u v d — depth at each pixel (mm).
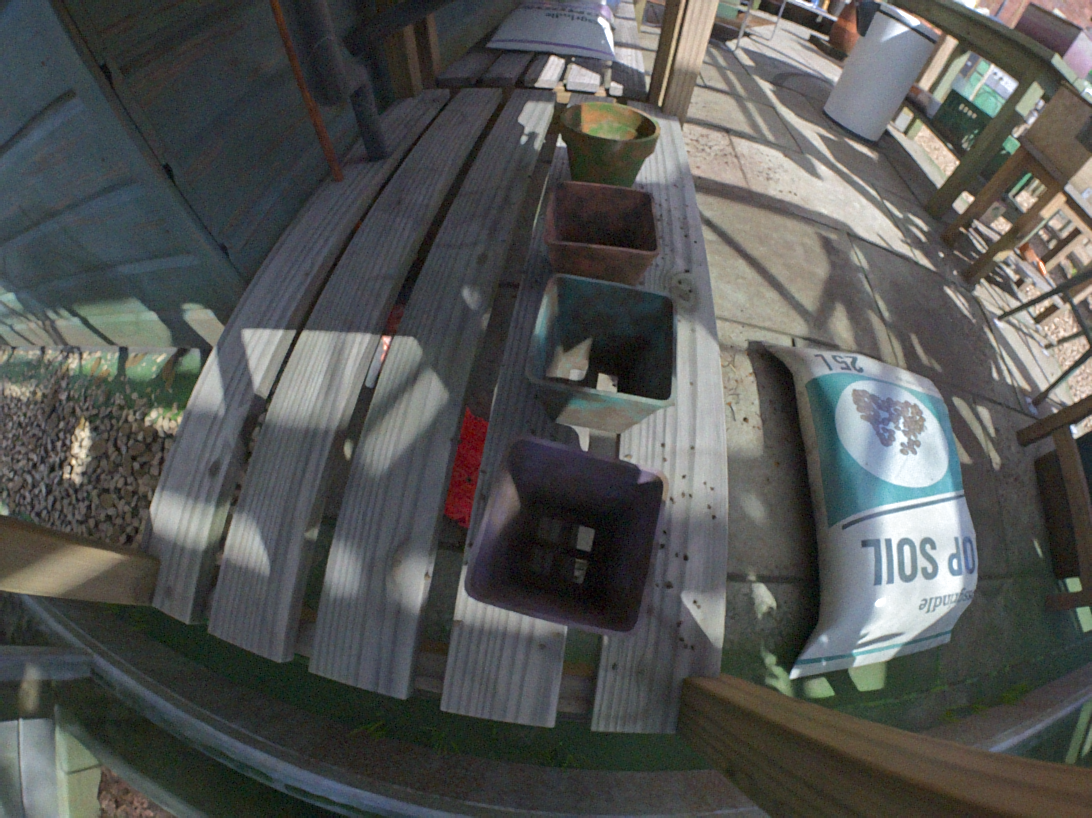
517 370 329
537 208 744
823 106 1257
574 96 552
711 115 1010
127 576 212
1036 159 469
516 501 250
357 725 401
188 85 205
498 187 427
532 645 252
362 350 333
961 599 380
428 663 261
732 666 446
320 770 276
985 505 540
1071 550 437
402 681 238
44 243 268
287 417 306
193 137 247
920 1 603
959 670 424
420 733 404
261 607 248
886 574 375
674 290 372
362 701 414
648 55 1265
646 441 310
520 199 420
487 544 208
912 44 673
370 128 404
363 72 306
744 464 553
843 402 464
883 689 423
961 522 410
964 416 614
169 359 584
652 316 280
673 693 241
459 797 293
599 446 554
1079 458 430
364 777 289
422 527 279
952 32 702
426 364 329
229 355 329
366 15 403
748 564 499
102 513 465
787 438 572
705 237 737
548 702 238
